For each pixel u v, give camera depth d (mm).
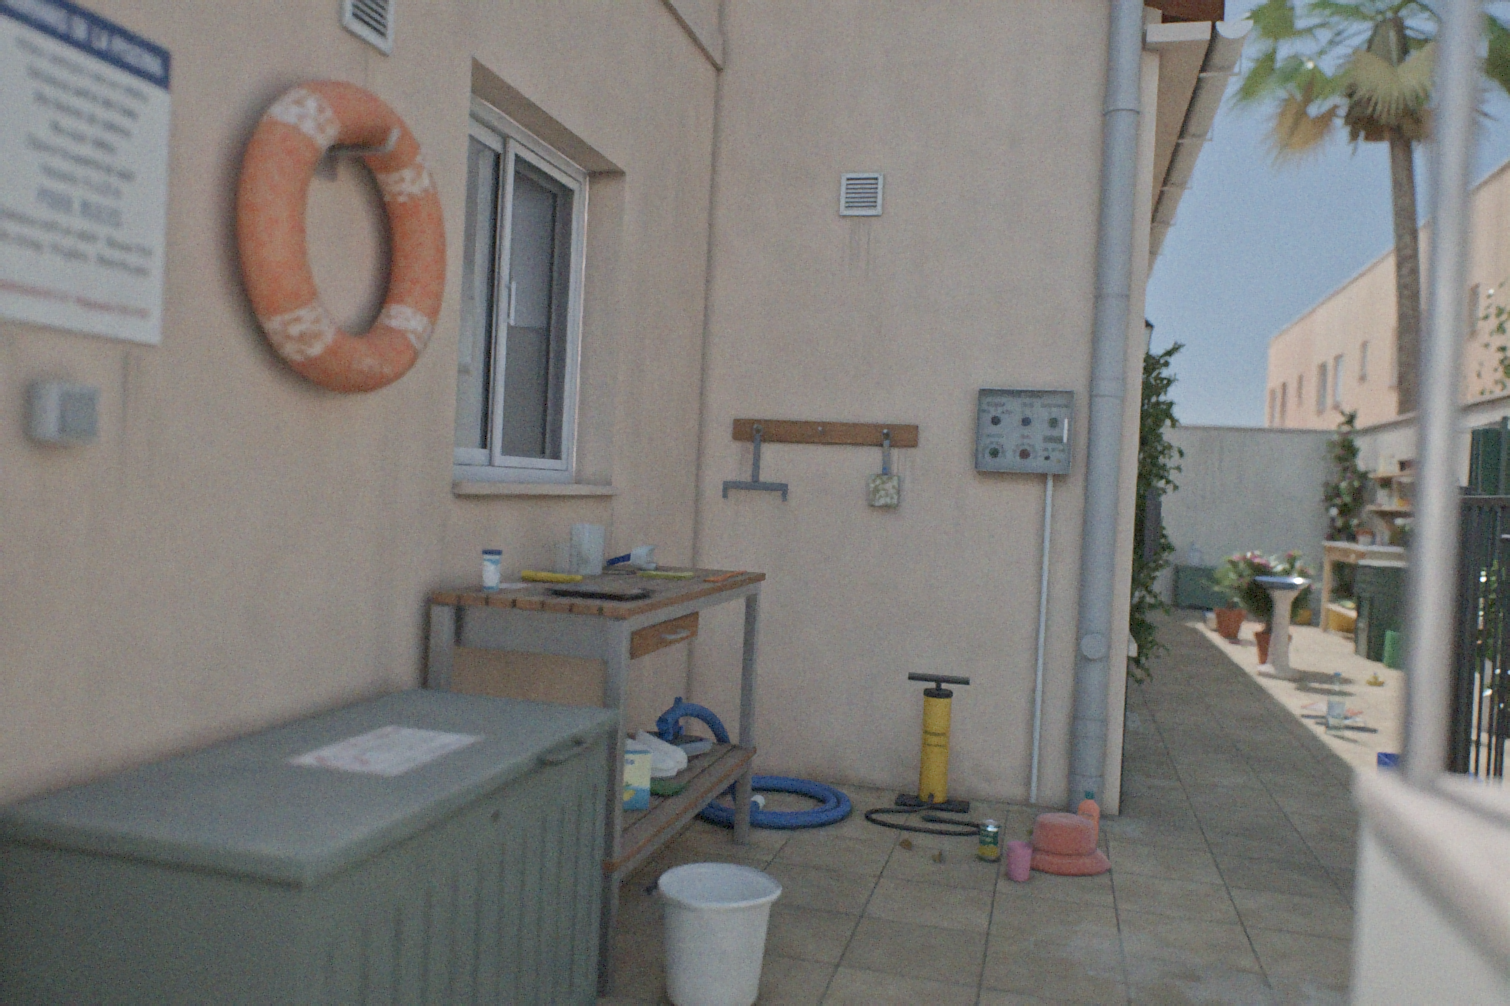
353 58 2259
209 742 1968
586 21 3309
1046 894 3279
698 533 4548
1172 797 4436
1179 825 4053
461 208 2687
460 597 2587
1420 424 1053
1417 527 1052
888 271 4355
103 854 1510
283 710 2154
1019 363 4233
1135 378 4130
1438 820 942
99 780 1691
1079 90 4178
